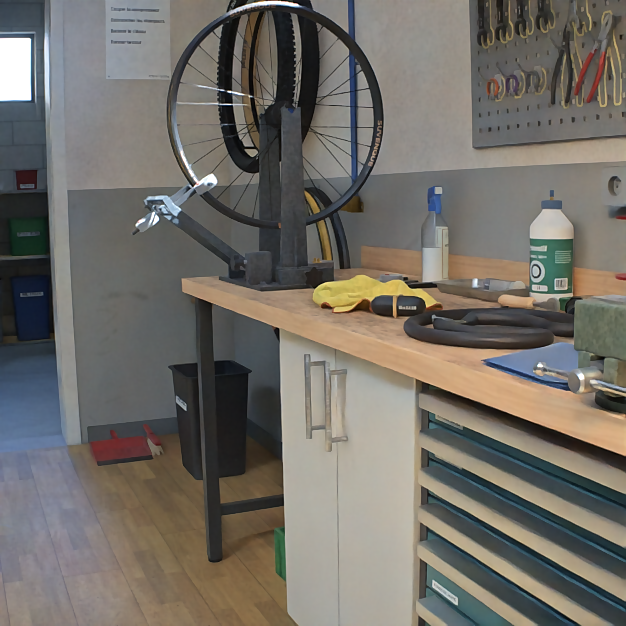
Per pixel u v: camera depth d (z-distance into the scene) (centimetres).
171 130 203.5
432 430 124.3
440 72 215.9
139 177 371.5
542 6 169.8
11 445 371.9
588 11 159.3
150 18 363.9
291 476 185.5
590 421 85.7
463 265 210.1
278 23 270.6
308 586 180.8
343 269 259.1
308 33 275.2
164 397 388.1
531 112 180.2
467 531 115.4
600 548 92.9
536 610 102.9
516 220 191.5
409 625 138.0
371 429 146.8
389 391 139.6
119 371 378.3
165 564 246.9
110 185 366.9
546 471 103.0
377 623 149.6
